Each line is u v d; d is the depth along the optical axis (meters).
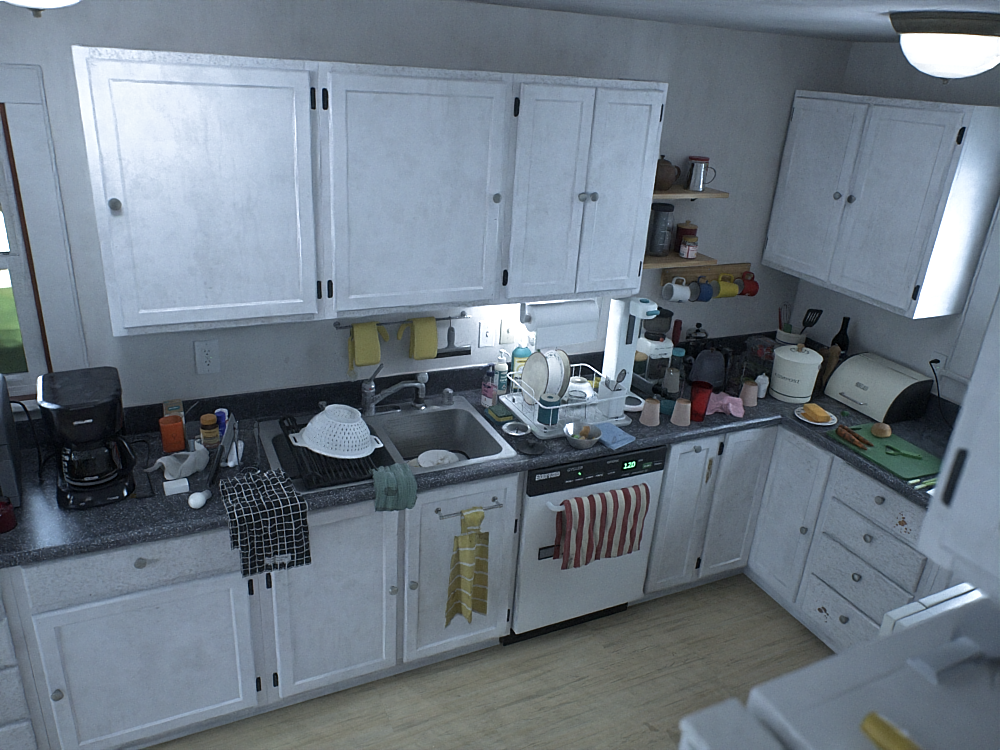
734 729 0.659
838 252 3.124
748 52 3.101
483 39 2.610
